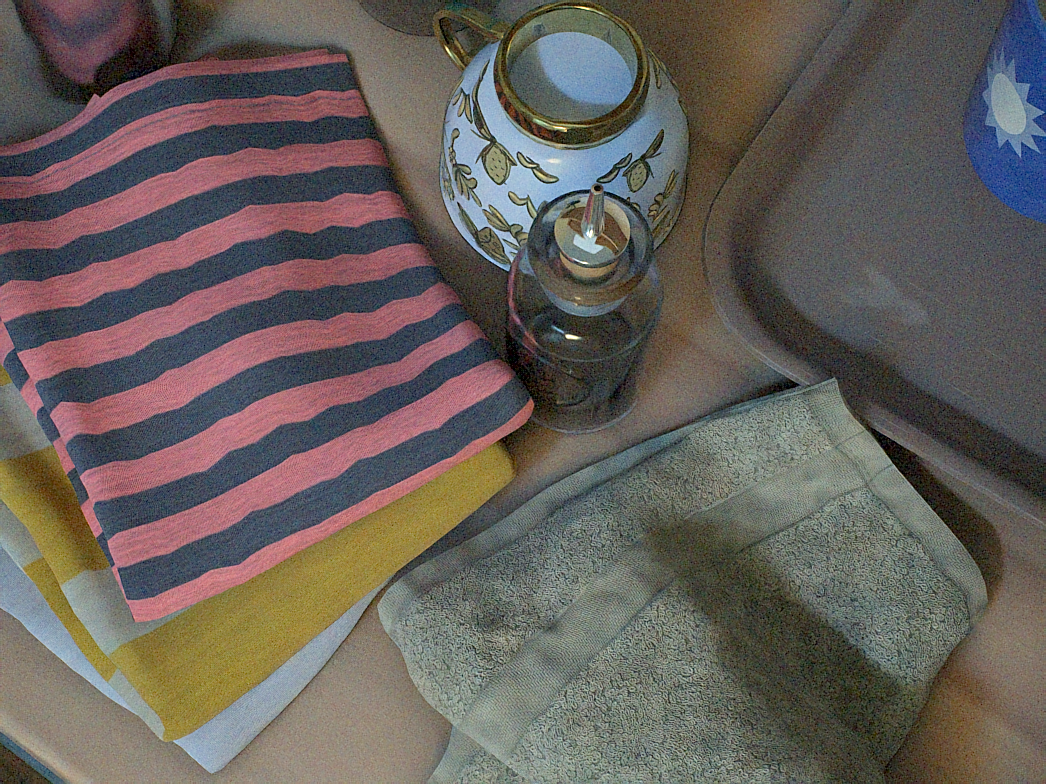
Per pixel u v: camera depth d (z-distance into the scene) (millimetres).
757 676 602
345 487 620
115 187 671
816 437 650
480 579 626
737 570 644
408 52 728
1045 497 662
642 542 624
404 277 676
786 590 645
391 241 685
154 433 636
